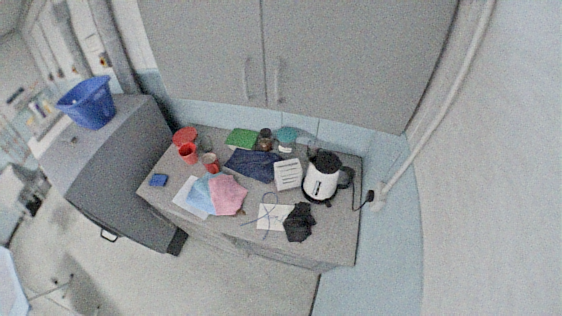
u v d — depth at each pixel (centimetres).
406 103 43.5
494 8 12.1
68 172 57.4
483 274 12.9
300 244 73.6
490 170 17.4
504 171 14.4
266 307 121.6
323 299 96.6
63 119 91.0
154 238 115.3
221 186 84.8
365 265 57.8
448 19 23.9
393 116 48.0
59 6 52.5
